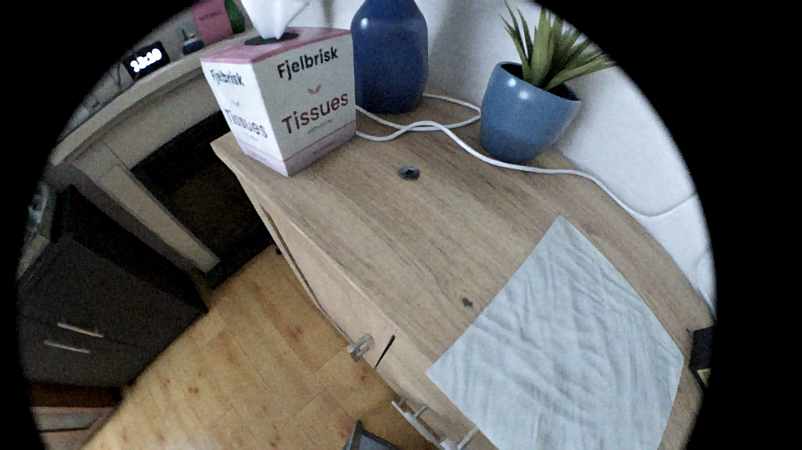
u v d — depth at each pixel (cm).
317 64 14.7
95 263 45.0
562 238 20.1
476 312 17.5
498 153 23.5
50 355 44.1
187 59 35.7
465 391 15.4
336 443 83.1
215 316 101.2
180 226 76.7
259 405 87.9
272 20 12.2
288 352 95.6
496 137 21.6
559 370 15.6
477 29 21.2
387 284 18.4
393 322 17.3
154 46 30.8
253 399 88.7
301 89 15.8
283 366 93.6
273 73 13.1
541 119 16.6
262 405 87.9
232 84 14.3
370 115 26.9
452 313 17.5
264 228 111.1
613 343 16.1
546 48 11.0
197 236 84.8
